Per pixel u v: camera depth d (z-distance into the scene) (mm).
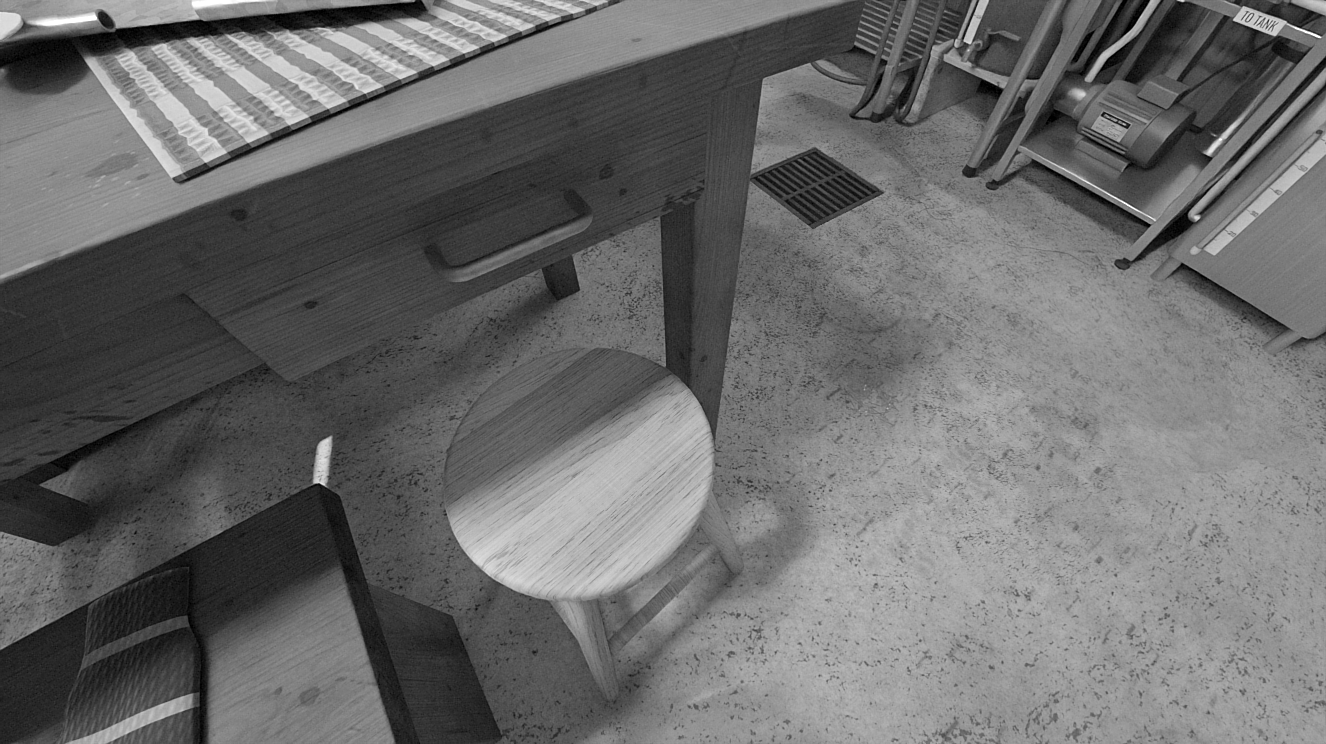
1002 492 899
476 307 1169
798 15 302
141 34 295
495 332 1124
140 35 294
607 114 275
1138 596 791
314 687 352
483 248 328
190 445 962
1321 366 1060
